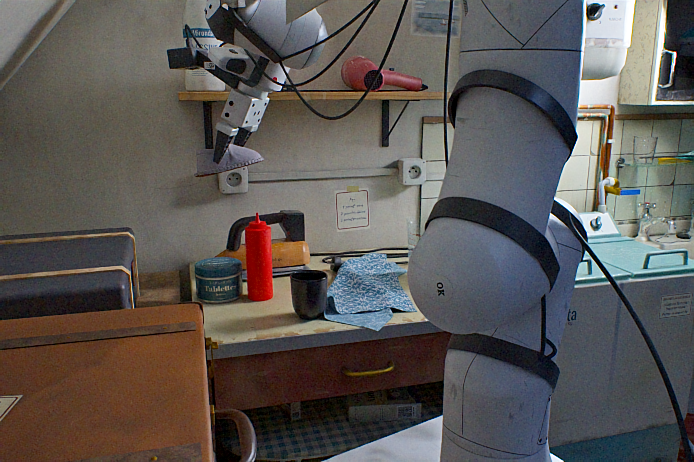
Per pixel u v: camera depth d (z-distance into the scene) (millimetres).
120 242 1251
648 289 1422
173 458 510
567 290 595
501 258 482
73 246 1220
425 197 1717
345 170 1628
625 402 1483
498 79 494
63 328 795
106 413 585
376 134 1640
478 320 490
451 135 1696
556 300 588
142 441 538
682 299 1459
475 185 514
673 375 1509
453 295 485
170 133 1489
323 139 1602
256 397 1118
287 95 1293
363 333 1135
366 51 1581
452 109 573
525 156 506
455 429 603
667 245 1862
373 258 1577
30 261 1112
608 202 1901
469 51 538
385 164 1667
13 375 663
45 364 690
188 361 698
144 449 526
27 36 1236
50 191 1441
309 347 1110
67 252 1174
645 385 1490
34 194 1433
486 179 511
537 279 514
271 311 1216
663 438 1555
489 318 488
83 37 1387
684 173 1961
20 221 1437
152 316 838
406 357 1191
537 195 506
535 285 513
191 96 1238
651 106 1873
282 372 1122
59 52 1380
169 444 534
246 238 1252
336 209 1655
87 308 972
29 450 524
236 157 1045
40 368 680
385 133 1643
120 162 1471
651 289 1425
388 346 1173
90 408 594
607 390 1458
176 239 1552
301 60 899
